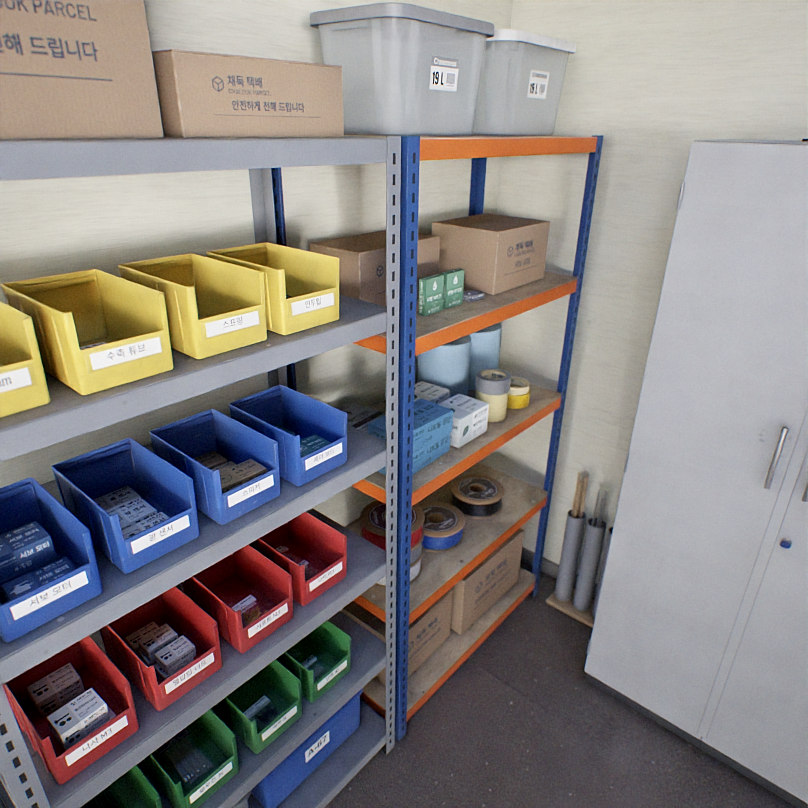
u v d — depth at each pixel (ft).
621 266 6.637
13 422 2.572
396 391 4.502
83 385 2.804
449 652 7.032
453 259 5.888
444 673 6.770
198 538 3.627
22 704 3.810
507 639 7.645
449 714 6.660
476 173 6.873
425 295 4.956
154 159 2.655
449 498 7.479
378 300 5.152
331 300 3.861
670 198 6.088
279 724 4.784
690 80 5.647
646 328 6.675
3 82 2.342
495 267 5.605
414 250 4.181
